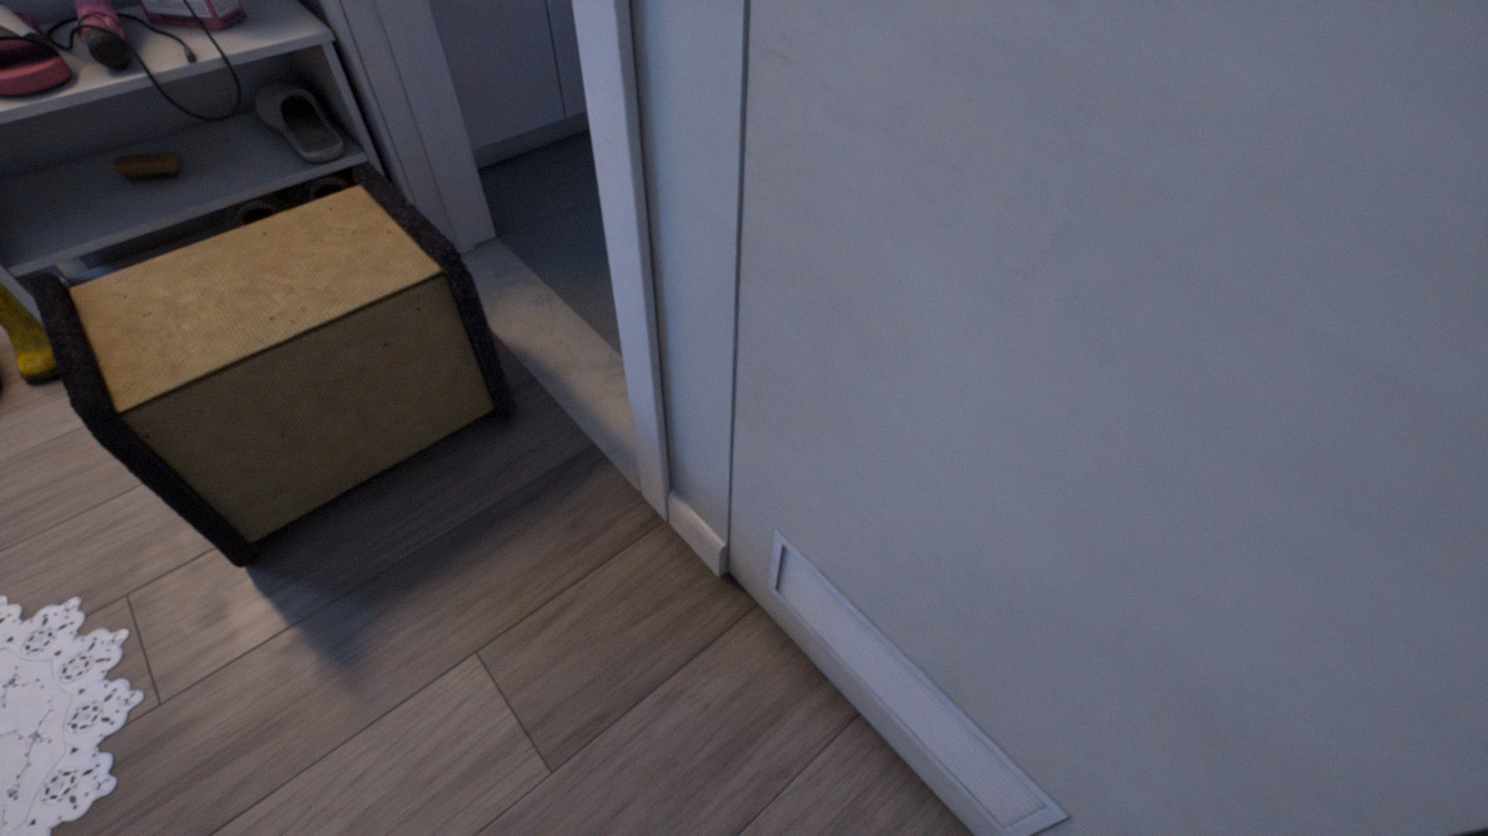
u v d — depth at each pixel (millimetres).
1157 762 464
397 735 831
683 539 1018
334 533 1009
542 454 1114
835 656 810
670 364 767
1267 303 274
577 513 1043
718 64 458
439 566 979
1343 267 249
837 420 561
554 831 769
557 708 856
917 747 764
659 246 649
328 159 1210
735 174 503
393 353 937
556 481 1080
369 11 1084
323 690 863
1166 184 282
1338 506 292
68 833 754
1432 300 234
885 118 375
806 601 804
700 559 997
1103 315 333
